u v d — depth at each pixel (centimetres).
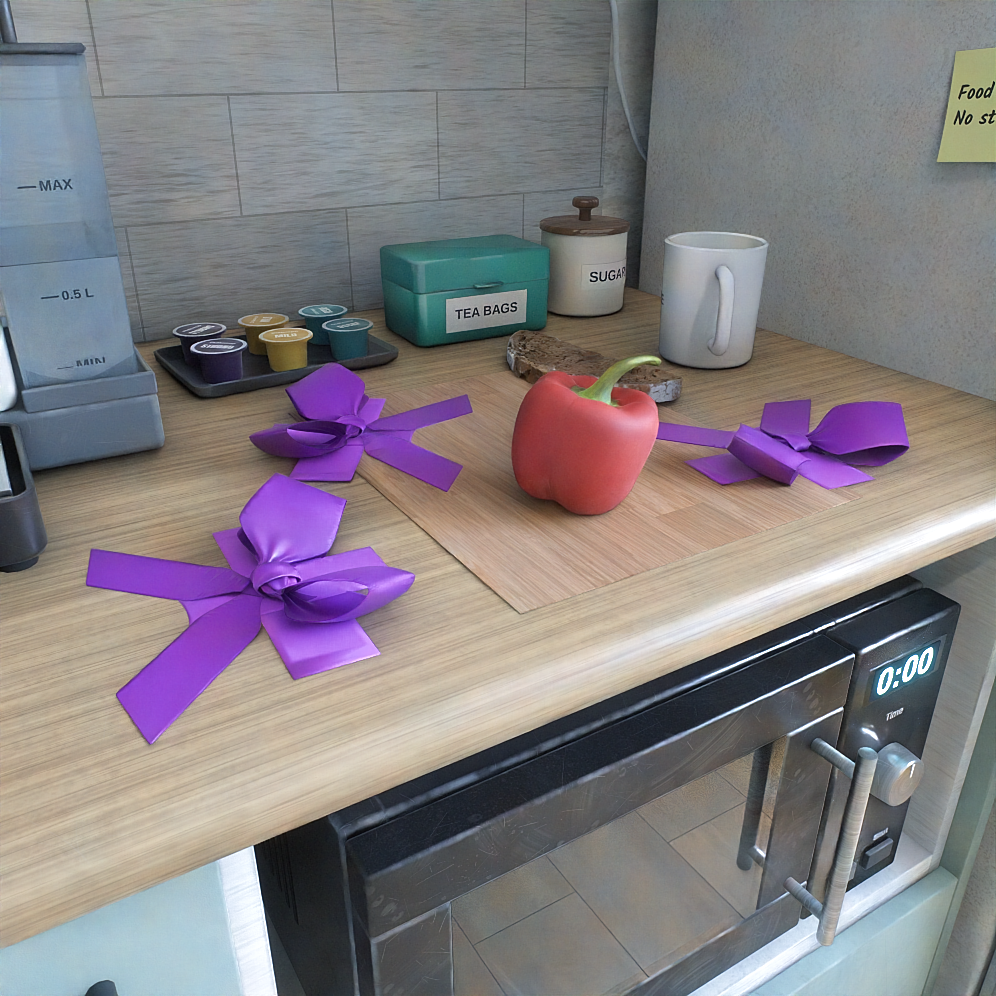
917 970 81.7
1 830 30.2
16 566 45.2
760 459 53.2
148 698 36.4
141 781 32.3
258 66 77.7
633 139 98.9
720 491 53.7
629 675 40.3
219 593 43.0
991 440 61.1
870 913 75.2
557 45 91.5
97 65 71.5
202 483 54.7
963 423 63.9
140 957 34.4
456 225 93.2
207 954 36.1
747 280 71.3
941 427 63.2
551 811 48.3
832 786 64.5
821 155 78.9
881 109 73.2
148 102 74.3
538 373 70.2
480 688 37.2
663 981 62.0
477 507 51.7
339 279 88.7
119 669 38.2
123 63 72.4
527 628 41.0
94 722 35.1
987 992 85.8
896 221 74.3
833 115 77.0
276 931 69.3
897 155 72.9
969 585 69.4
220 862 37.2
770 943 70.4
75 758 33.3
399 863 43.7
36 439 53.4
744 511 51.3
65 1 68.8
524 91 91.5
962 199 69.2
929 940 80.4
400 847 44.5
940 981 88.9
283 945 68.0
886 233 75.4
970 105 66.8
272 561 44.8
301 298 87.4
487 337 82.3
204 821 31.4
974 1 65.1
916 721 67.5
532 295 82.5
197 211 79.5
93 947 33.1
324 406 62.5
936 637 64.1
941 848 78.8
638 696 54.8
